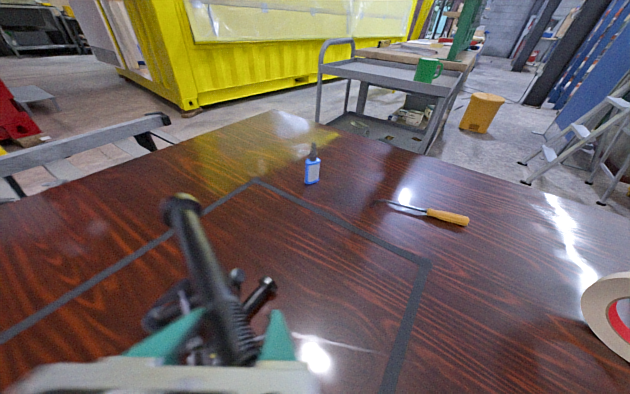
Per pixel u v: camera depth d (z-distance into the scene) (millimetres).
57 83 3438
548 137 2685
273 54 3152
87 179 533
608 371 287
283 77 3473
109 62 3367
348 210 499
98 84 3516
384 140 1244
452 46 1130
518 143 2624
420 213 505
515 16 9355
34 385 64
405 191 567
